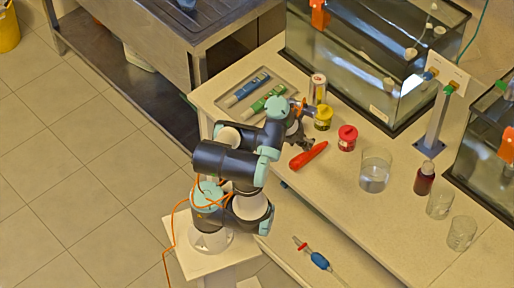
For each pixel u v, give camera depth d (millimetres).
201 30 2447
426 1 2372
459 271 2044
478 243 2098
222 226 1994
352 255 2752
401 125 2342
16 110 3429
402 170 2257
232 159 1699
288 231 2819
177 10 2510
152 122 3375
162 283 2879
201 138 2841
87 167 3224
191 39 2414
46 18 3811
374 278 2693
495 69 2308
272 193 2925
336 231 2816
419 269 2050
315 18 2318
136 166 3224
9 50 3664
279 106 1899
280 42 2599
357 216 2159
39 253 2964
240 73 2511
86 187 3159
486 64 2326
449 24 2352
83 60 3621
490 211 2156
